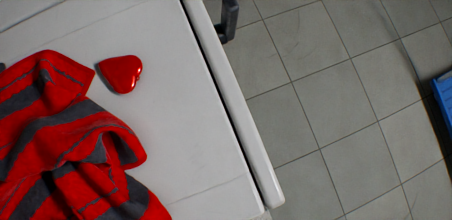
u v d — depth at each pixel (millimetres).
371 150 1502
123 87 387
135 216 348
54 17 414
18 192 371
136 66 391
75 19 413
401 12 1618
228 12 454
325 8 1620
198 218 373
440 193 1459
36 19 415
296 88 1553
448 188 1462
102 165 366
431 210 1447
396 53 1580
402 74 1562
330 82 1556
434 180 1471
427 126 1517
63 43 408
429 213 1444
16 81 396
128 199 368
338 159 1497
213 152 385
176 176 381
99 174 345
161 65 402
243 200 376
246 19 1610
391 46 1586
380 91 1548
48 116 363
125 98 396
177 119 391
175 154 385
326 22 1606
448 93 1418
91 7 416
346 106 1537
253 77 1562
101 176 345
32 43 409
